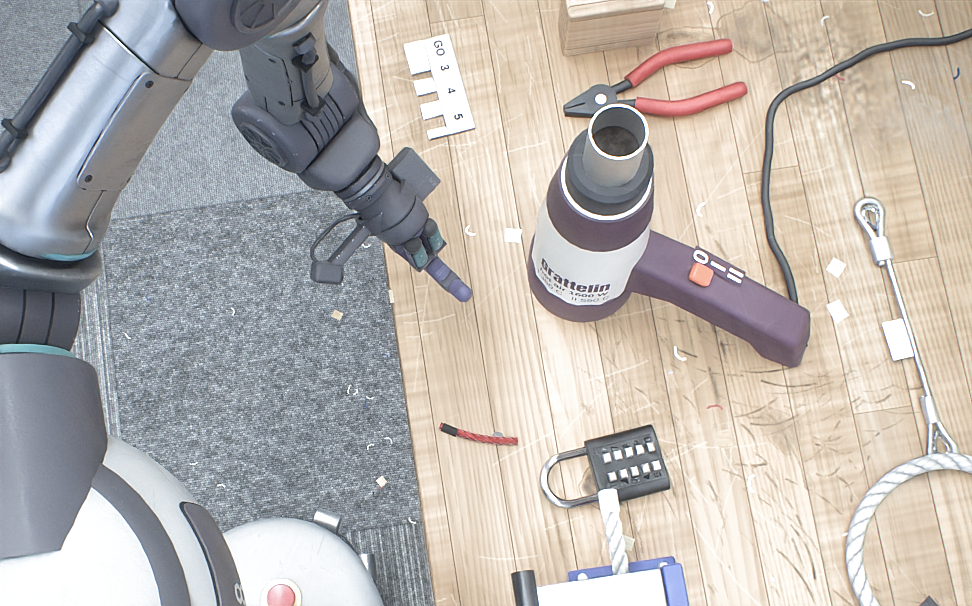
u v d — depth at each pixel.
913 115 1.140
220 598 0.757
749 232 1.123
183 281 2.059
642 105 1.138
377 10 1.177
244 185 2.088
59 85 0.706
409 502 1.977
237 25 0.687
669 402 1.096
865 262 1.114
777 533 1.071
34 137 0.713
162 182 2.094
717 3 1.167
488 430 1.096
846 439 1.085
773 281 1.114
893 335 1.096
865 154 1.134
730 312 1.036
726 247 1.121
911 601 1.056
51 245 0.731
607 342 1.108
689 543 1.072
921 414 1.087
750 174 1.134
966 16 1.156
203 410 2.016
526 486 1.086
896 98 1.143
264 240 2.068
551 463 1.078
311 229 2.070
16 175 0.717
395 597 1.949
